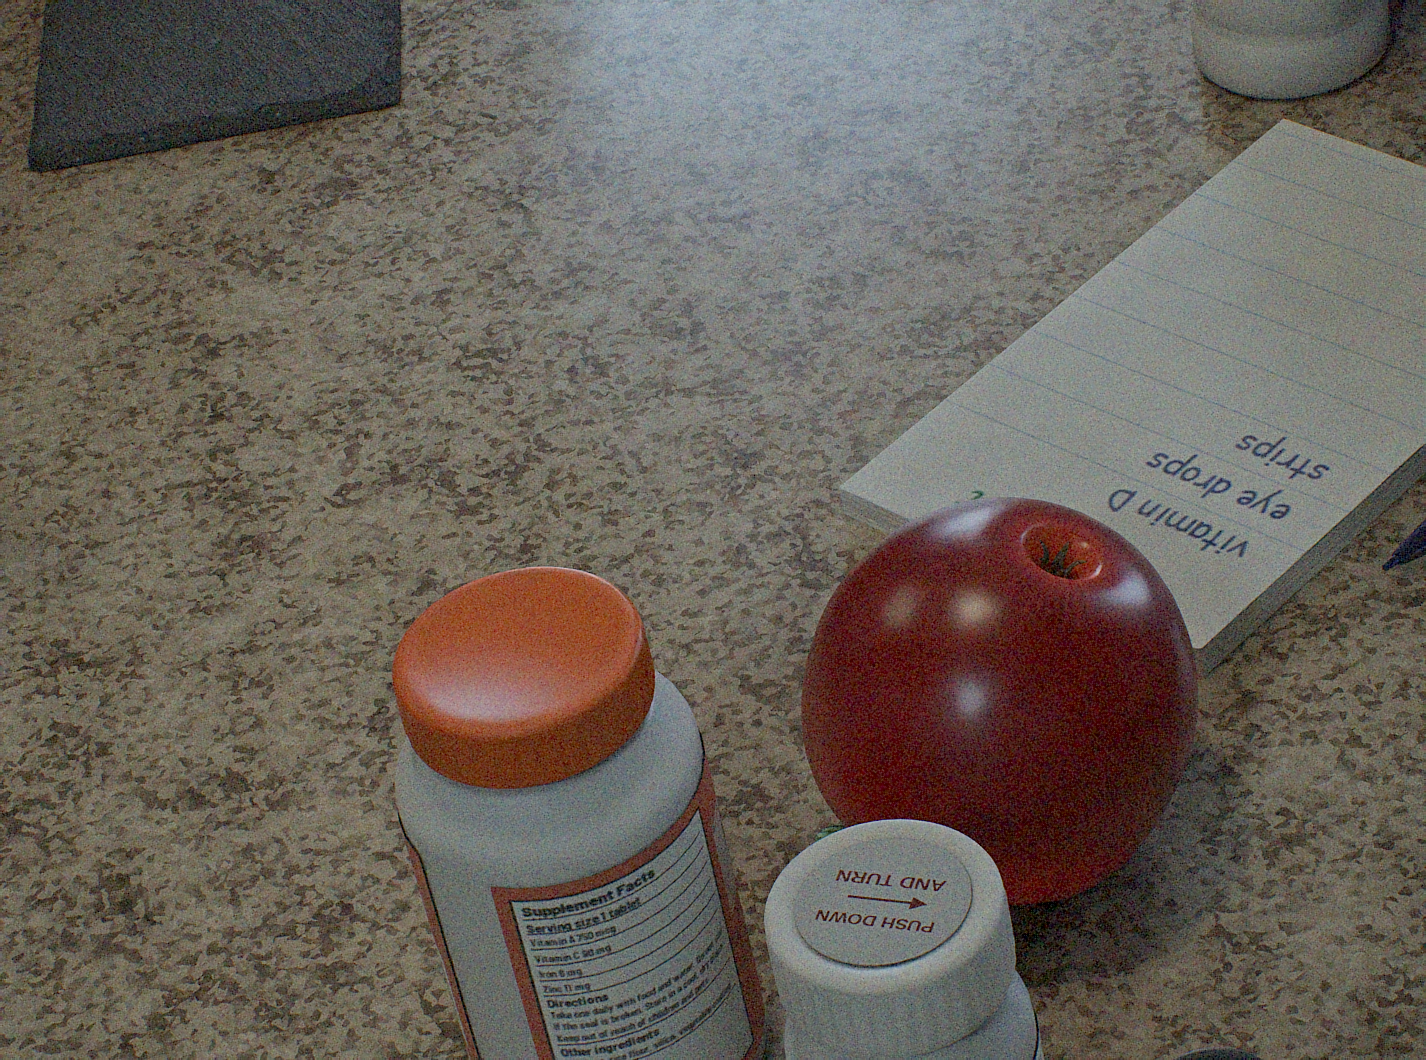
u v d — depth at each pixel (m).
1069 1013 0.782
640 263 0.997
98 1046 0.821
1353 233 0.944
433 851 0.732
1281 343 0.917
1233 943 0.789
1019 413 0.914
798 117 1.034
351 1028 0.813
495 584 0.742
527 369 0.972
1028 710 0.760
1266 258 0.942
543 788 0.721
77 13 1.125
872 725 0.770
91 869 0.862
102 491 0.963
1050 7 1.053
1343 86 1.003
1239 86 1.003
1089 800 0.768
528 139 1.048
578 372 0.967
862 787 0.777
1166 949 0.791
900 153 1.014
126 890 0.855
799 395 0.946
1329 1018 0.770
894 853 0.710
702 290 0.984
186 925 0.844
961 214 0.990
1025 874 0.777
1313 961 0.782
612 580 0.906
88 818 0.875
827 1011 0.694
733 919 0.761
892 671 0.768
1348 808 0.812
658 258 0.997
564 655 0.725
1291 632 0.854
